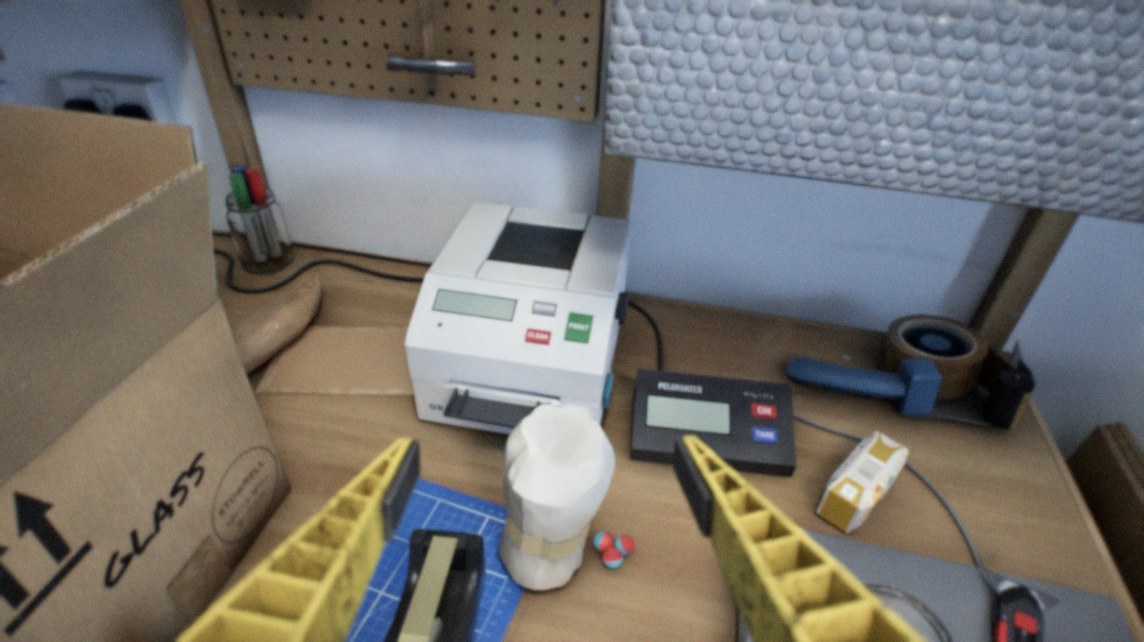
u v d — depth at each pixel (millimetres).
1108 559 566
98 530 393
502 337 602
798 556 115
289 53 765
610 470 455
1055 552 571
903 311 825
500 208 749
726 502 128
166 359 423
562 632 504
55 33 859
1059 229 688
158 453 431
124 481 406
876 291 817
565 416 462
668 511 597
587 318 602
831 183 747
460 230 705
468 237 693
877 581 508
